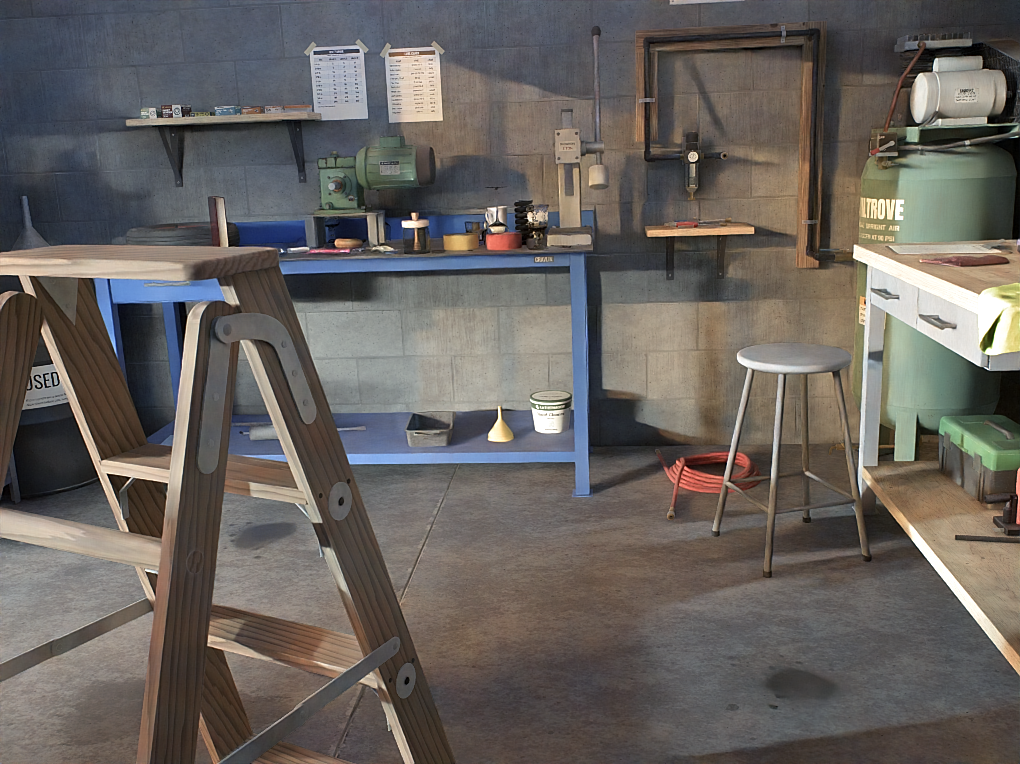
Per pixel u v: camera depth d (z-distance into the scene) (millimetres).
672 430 4155
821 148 3795
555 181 3955
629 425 4165
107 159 4087
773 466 2872
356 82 3927
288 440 1207
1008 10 3670
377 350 4181
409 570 3040
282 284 1187
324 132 3986
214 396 1090
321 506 1258
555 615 2715
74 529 1137
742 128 3847
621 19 3791
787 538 3168
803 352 2960
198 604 1074
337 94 3945
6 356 1244
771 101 3815
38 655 1385
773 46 3753
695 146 3804
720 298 4009
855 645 2493
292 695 2365
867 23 3721
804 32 3683
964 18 3689
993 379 3495
